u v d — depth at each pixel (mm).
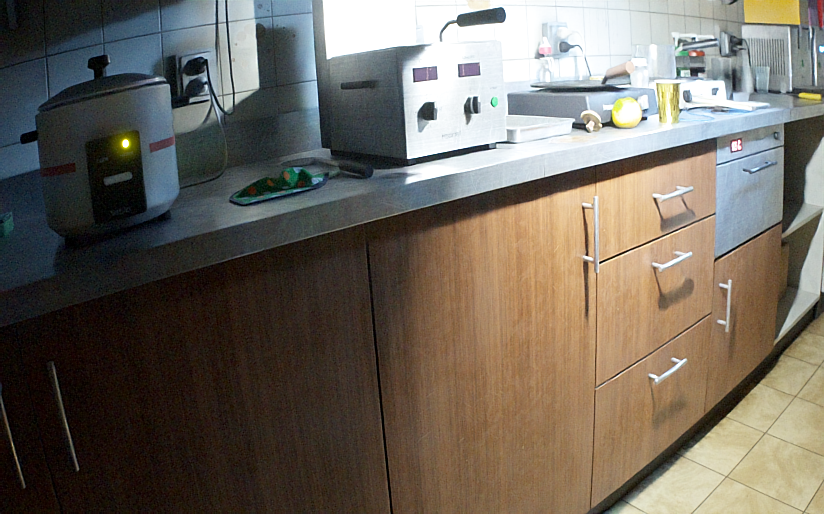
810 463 1701
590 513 1676
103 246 861
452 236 1166
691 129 1556
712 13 2710
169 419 894
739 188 1833
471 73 1250
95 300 805
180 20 1373
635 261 1519
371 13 1453
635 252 1514
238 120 1503
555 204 1316
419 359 1161
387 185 1052
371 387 1107
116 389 838
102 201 837
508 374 1304
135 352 851
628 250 1510
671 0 2487
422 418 1185
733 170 1792
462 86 1244
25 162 1196
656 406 1687
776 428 1926
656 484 1795
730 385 1990
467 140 1270
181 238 849
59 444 789
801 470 1683
